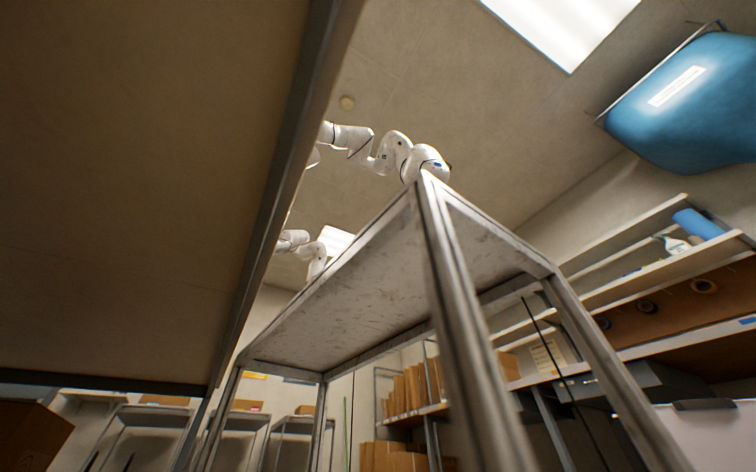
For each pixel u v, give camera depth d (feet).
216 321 2.979
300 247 4.813
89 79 1.215
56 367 4.020
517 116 7.680
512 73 6.902
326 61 1.141
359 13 1.030
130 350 3.578
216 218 1.819
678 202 6.230
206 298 2.610
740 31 6.383
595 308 7.493
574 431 7.262
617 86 7.164
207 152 1.458
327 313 2.698
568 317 1.757
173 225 1.872
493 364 0.794
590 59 6.718
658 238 7.024
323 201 9.988
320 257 4.648
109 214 1.802
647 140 6.138
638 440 1.330
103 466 8.029
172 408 7.507
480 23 6.183
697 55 5.729
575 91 7.231
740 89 5.155
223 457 9.497
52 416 2.995
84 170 1.556
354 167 8.886
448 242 1.156
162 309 2.767
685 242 6.139
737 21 6.252
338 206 10.165
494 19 6.130
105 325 3.027
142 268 2.246
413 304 2.549
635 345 6.740
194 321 2.975
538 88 7.162
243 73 1.179
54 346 3.446
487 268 2.107
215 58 1.142
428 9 6.003
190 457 9.152
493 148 8.388
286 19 1.045
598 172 8.883
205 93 1.242
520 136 8.111
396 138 3.127
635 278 6.414
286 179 1.578
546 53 6.579
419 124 7.826
